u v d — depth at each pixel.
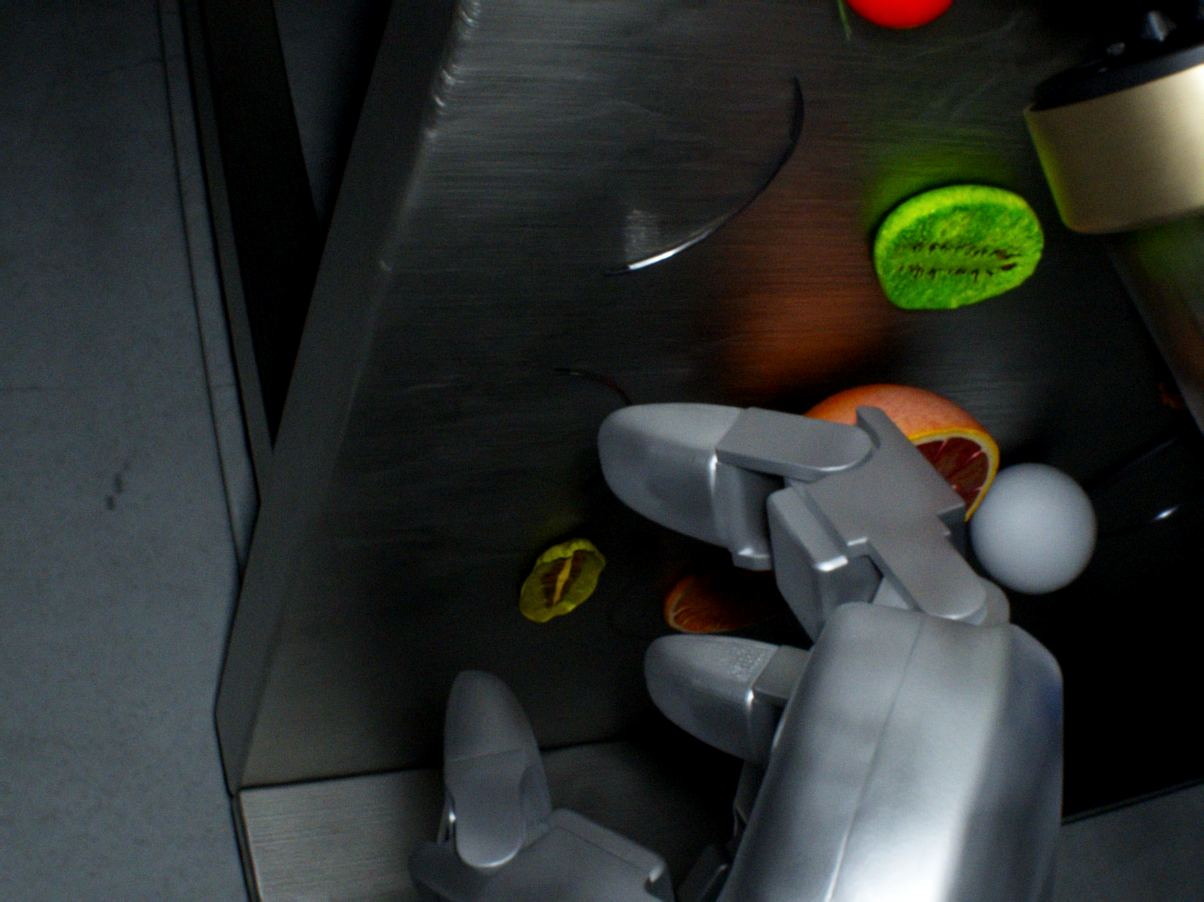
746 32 0.291
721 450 0.263
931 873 0.182
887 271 0.368
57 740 0.615
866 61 0.308
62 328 0.734
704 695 0.304
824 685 0.208
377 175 0.321
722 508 0.271
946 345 0.421
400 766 0.586
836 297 0.384
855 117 0.323
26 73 0.822
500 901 0.223
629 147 0.312
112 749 0.622
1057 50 0.320
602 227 0.333
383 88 0.314
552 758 0.610
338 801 0.570
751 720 0.299
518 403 0.385
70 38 0.849
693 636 0.315
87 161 0.800
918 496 0.241
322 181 0.845
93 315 0.744
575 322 0.361
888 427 0.260
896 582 0.226
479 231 0.322
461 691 0.270
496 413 0.386
